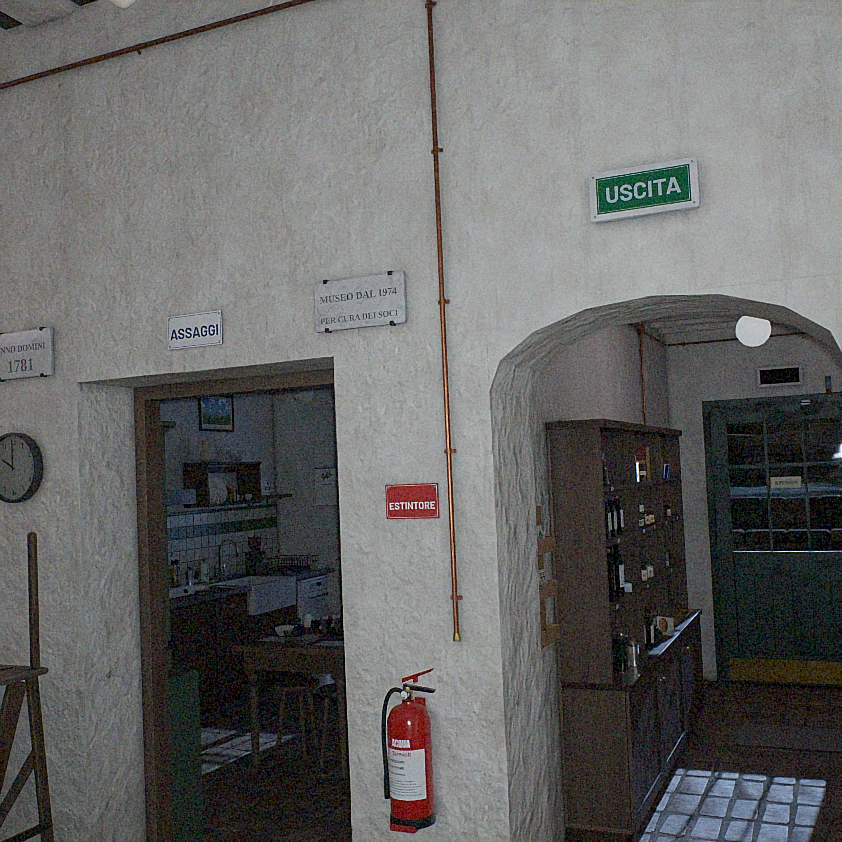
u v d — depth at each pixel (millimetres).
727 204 2851
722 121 2864
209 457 8075
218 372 3732
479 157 3186
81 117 3922
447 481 3178
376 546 3301
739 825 4551
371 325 3311
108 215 3848
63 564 3891
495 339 3143
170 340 3689
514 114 3140
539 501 4366
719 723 6334
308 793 5290
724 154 2859
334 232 3408
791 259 2773
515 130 3136
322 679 7449
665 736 5066
